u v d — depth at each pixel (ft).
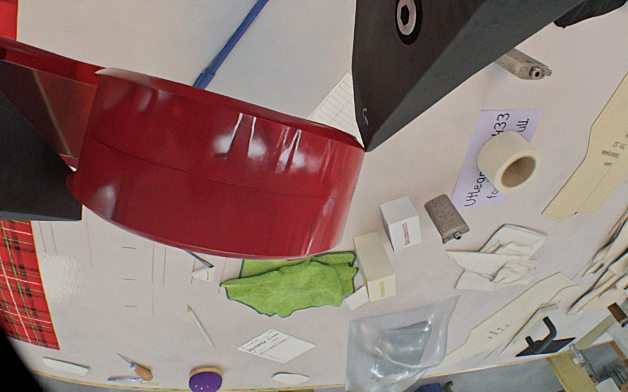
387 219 1.713
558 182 2.080
